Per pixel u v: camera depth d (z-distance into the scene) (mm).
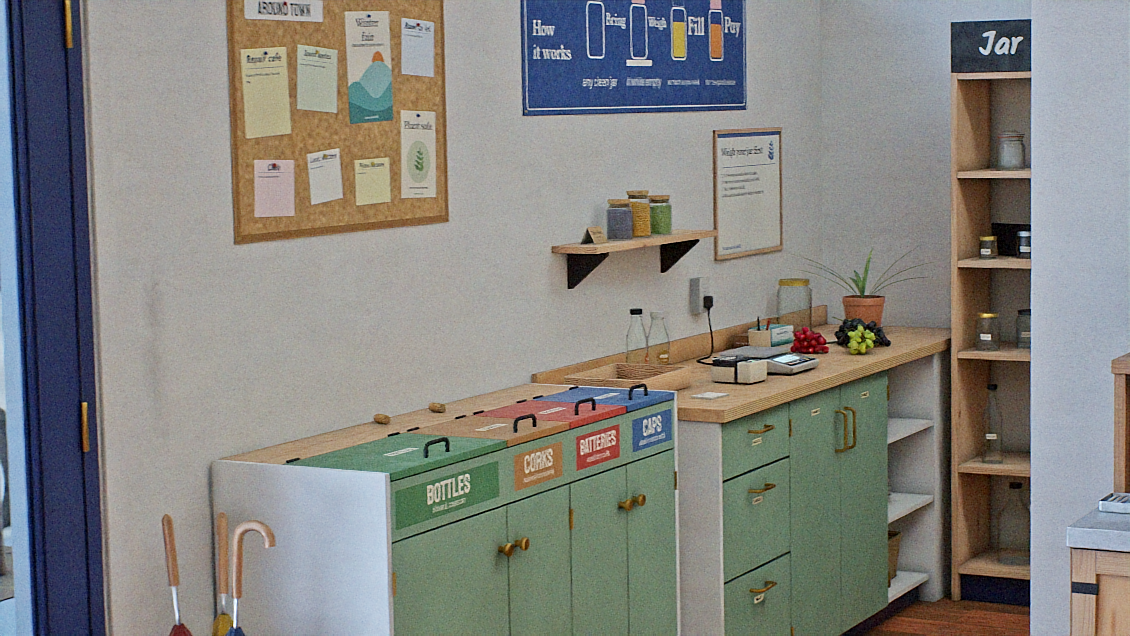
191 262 4657
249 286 4840
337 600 4581
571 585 5226
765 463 5991
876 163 7696
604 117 6310
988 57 7064
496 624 4912
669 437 5674
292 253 4979
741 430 5841
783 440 6098
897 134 7647
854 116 7720
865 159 7715
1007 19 7412
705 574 5772
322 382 5099
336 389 5151
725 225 7060
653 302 6629
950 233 7585
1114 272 4583
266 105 4864
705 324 6965
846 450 6530
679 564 5808
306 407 5045
